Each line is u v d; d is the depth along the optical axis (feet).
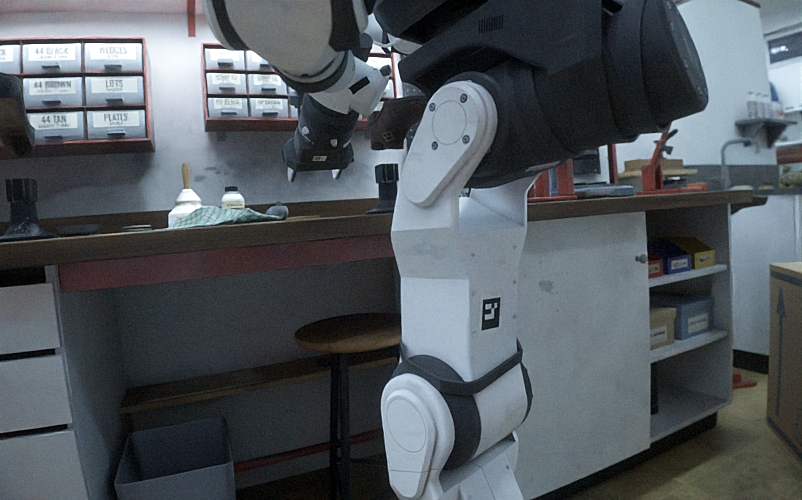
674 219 5.599
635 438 4.300
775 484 3.870
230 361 4.845
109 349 3.790
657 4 1.156
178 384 4.388
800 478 3.850
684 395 5.382
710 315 5.130
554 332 3.860
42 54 3.581
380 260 5.499
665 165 6.902
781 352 4.669
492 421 1.752
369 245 3.341
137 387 4.394
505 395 1.827
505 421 1.822
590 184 4.931
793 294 4.375
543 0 1.332
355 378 5.392
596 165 6.745
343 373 3.511
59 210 4.201
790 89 13.890
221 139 4.771
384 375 5.536
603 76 1.245
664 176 7.348
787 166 7.784
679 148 7.632
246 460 4.426
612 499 4.140
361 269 5.406
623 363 4.200
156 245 2.527
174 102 4.599
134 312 4.478
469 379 1.724
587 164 6.673
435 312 1.818
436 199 1.639
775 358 4.826
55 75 3.660
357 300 5.391
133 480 3.344
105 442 3.173
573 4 1.268
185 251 2.589
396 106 3.154
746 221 6.644
